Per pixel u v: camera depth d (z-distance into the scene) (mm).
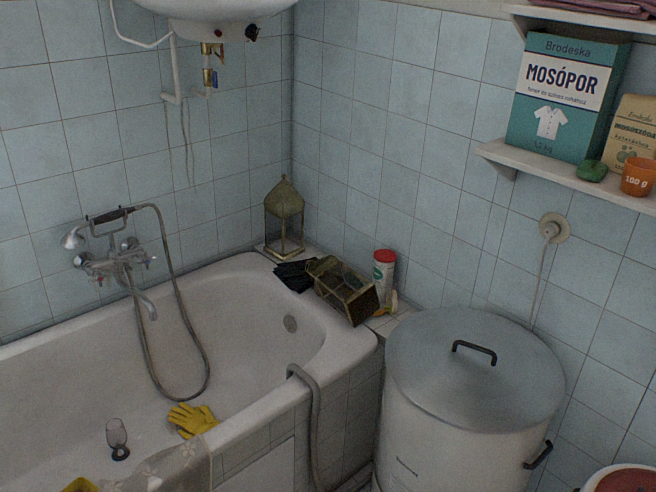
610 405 1400
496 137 1398
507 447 1232
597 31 1105
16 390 1625
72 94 1464
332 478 1840
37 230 1549
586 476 1529
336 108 1810
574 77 1097
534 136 1200
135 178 1688
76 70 1446
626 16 937
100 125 1548
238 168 1941
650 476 1252
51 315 1685
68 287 1685
